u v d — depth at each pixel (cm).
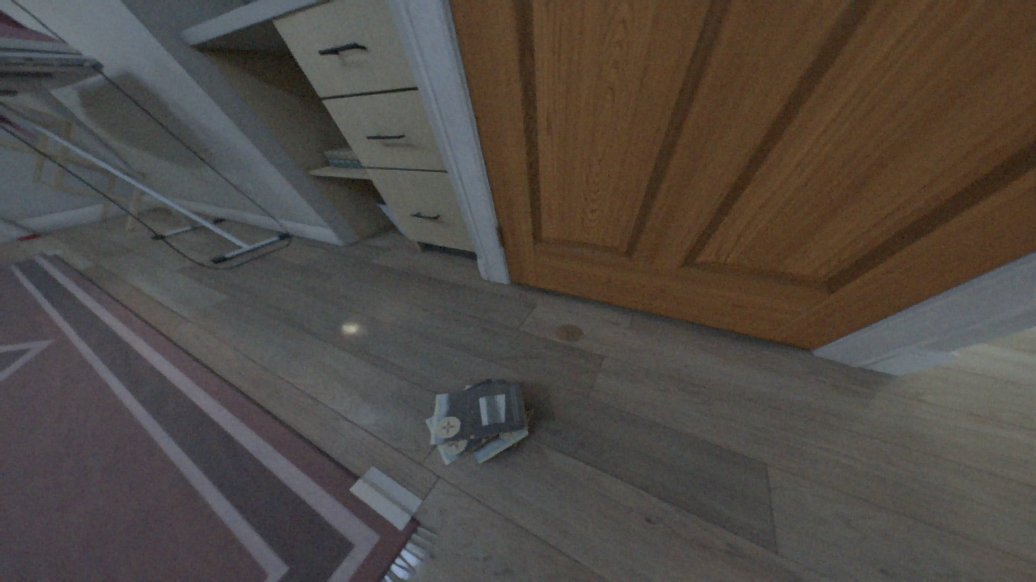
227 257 127.4
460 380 64.4
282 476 49.3
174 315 93.6
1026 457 45.0
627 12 32.6
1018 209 32.2
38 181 168.0
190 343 81.2
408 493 46.2
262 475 49.6
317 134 104.5
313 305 93.3
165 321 91.0
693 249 55.2
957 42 25.6
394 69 55.3
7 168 163.1
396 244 130.3
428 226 98.5
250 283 108.4
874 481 43.7
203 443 55.2
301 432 56.4
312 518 43.9
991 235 35.1
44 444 57.2
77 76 87.1
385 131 69.9
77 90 113.5
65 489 49.8
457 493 45.9
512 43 39.2
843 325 55.0
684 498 43.4
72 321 93.6
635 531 40.5
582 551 39.1
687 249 55.5
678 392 58.5
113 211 199.5
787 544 38.4
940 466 44.8
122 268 127.4
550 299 87.8
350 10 49.6
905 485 43.0
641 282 69.0
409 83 56.5
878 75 28.9
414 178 80.2
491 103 47.5
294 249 133.0
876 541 38.1
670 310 73.3
